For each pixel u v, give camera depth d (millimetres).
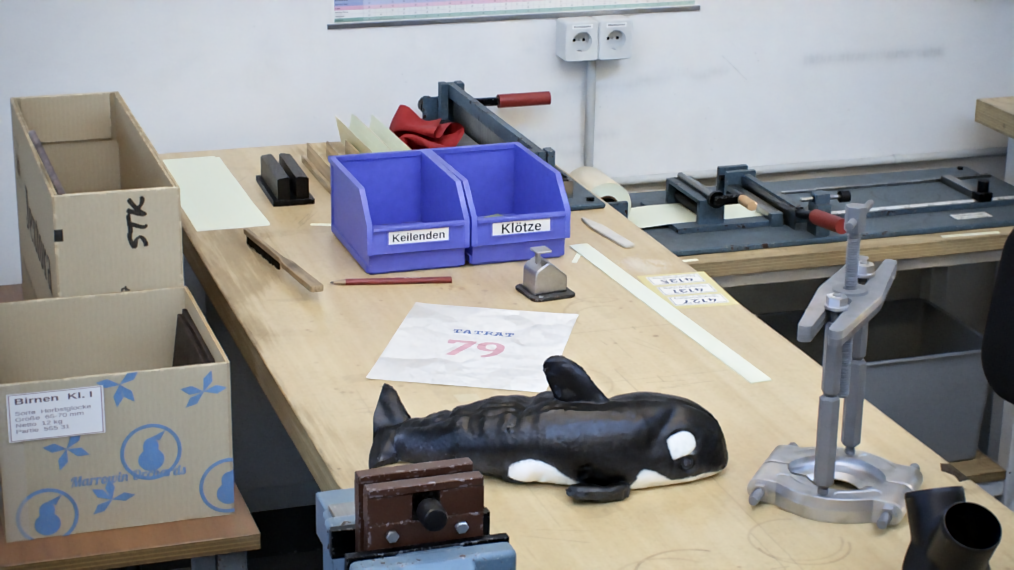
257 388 3715
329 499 1943
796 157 4045
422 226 2934
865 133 4078
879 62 4037
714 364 2631
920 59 4065
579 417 2238
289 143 3698
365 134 3517
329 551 1714
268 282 2916
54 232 2615
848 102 4043
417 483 1664
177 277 2688
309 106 3688
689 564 2086
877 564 2092
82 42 3521
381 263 2948
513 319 2779
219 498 2444
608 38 3801
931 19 4044
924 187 3902
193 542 2386
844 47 4001
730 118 3970
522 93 3758
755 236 3619
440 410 2469
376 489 1652
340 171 3036
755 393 2537
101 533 2402
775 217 3671
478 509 1688
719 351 2671
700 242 3581
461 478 1675
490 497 2233
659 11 3846
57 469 2367
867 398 3813
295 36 3639
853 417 2270
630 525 2171
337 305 2826
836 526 2177
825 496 2182
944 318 4054
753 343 2708
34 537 2384
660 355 2659
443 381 2555
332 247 3076
